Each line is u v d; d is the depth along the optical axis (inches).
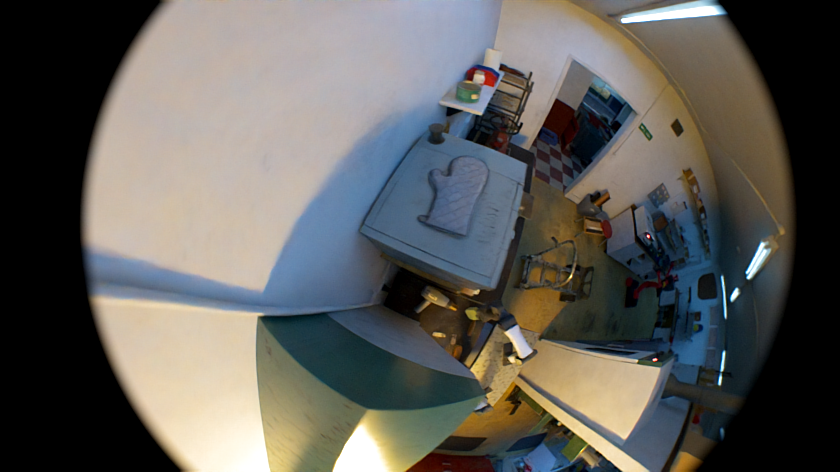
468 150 23.00
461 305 42.00
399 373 11.61
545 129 114.39
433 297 39.62
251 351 3.98
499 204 20.22
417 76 15.55
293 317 10.45
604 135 82.29
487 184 21.12
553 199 95.45
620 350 21.26
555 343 50.79
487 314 32.18
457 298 42.64
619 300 69.34
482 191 20.00
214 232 2.67
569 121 93.62
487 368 34.63
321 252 14.34
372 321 24.56
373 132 14.92
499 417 45.41
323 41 3.54
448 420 7.85
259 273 6.76
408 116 19.43
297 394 3.95
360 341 14.99
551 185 99.29
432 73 17.93
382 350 15.43
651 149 24.93
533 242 85.37
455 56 19.97
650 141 22.85
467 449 29.84
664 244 46.22
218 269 2.88
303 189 9.81
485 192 20.70
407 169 21.52
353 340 14.30
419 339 25.81
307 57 3.68
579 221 91.06
